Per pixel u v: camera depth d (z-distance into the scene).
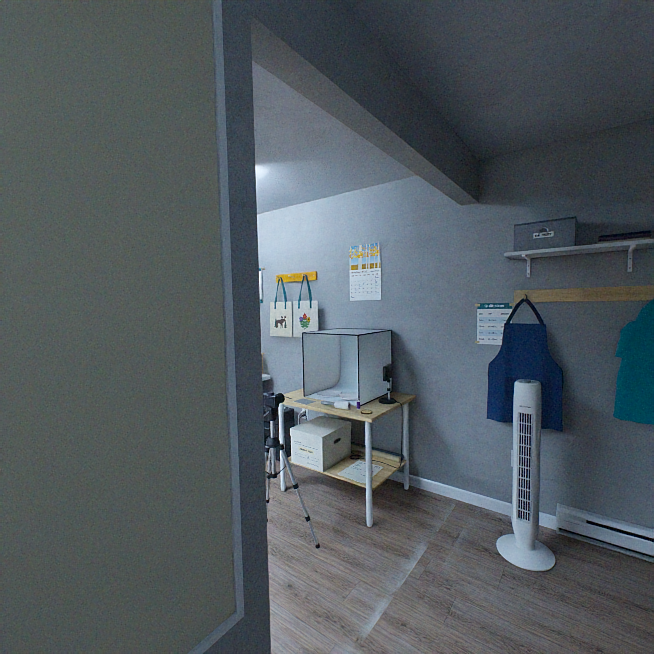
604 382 2.067
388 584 1.845
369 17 1.182
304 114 1.776
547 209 2.180
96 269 0.559
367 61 1.229
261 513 0.879
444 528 2.292
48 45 0.504
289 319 3.447
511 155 2.277
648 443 1.968
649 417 1.882
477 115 1.819
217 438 0.747
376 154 2.270
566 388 2.180
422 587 1.821
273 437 2.116
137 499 0.618
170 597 0.671
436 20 1.200
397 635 1.561
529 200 2.234
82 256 0.543
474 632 1.568
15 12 0.475
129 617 0.611
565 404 2.188
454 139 1.983
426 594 1.777
